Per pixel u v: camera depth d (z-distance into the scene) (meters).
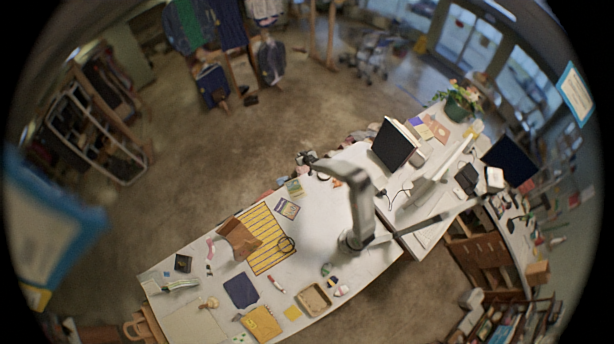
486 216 0.998
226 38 1.760
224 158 2.255
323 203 1.079
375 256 0.928
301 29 4.359
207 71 1.905
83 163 1.294
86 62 0.713
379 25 4.547
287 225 1.025
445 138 1.202
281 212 1.057
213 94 2.148
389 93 2.816
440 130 1.240
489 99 1.972
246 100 2.686
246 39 1.932
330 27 2.337
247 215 1.051
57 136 0.720
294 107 2.633
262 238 0.990
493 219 0.919
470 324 0.996
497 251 0.925
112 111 1.415
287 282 0.883
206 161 2.246
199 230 1.838
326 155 2.092
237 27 1.703
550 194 0.953
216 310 0.796
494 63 2.288
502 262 0.870
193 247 0.961
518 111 2.172
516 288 0.689
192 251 0.950
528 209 0.851
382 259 0.918
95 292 1.238
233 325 0.761
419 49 3.736
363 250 0.903
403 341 1.224
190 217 1.905
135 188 2.091
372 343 1.263
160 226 1.844
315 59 3.310
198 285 0.857
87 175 2.249
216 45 3.722
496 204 0.903
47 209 0.056
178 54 4.303
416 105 2.698
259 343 0.716
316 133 2.392
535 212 1.202
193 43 1.450
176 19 1.064
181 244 1.757
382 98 2.742
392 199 1.003
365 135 1.982
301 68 3.166
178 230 1.830
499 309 0.815
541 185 1.164
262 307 0.780
